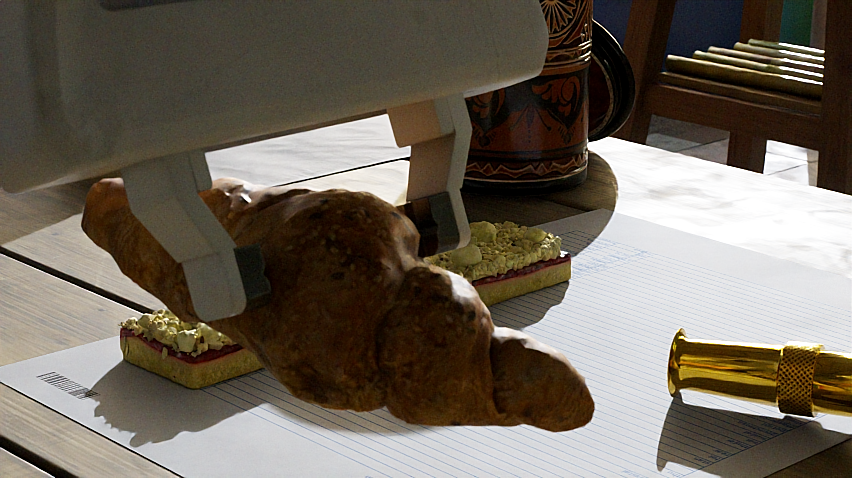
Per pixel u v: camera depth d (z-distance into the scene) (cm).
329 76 52.6
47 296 91.6
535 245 94.6
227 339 80.9
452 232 56.3
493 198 111.1
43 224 103.6
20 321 88.0
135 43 48.2
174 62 48.9
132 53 48.1
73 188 110.9
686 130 464.4
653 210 109.5
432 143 57.6
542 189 111.8
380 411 78.3
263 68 51.0
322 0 53.0
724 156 439.6
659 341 87.5
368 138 124.5
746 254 101.4
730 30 480.3
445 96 56.8
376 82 53.8
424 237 56.2
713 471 73.2
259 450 74.0
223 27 50.3
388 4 54.7
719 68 357.0
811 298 94.3
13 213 105.5
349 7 53.6
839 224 107.7
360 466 72.7
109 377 81.2
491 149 110.7
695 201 111.7
